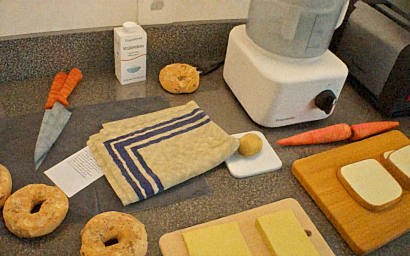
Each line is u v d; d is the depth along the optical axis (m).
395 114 0.795
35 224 0.468
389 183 0.606
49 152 0.607
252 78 0.696
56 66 0.767
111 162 0.591
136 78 0.792
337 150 0.675
